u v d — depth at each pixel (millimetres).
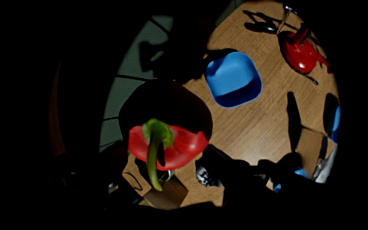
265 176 50
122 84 150
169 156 81
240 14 177
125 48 107
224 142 249
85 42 54
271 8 133
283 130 193
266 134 210
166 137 79
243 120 226
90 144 161
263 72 193
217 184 65
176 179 324
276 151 204
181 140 77
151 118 76
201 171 249
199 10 130
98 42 69
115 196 353
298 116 173
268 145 211
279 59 171
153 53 153
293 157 179
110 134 207
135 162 393
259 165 55
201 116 73
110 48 89
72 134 105
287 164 194
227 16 185
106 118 167
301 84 159
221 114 243
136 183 431
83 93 95
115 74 131
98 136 173
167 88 70
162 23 115
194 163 288
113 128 204
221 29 206
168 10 100
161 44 149
